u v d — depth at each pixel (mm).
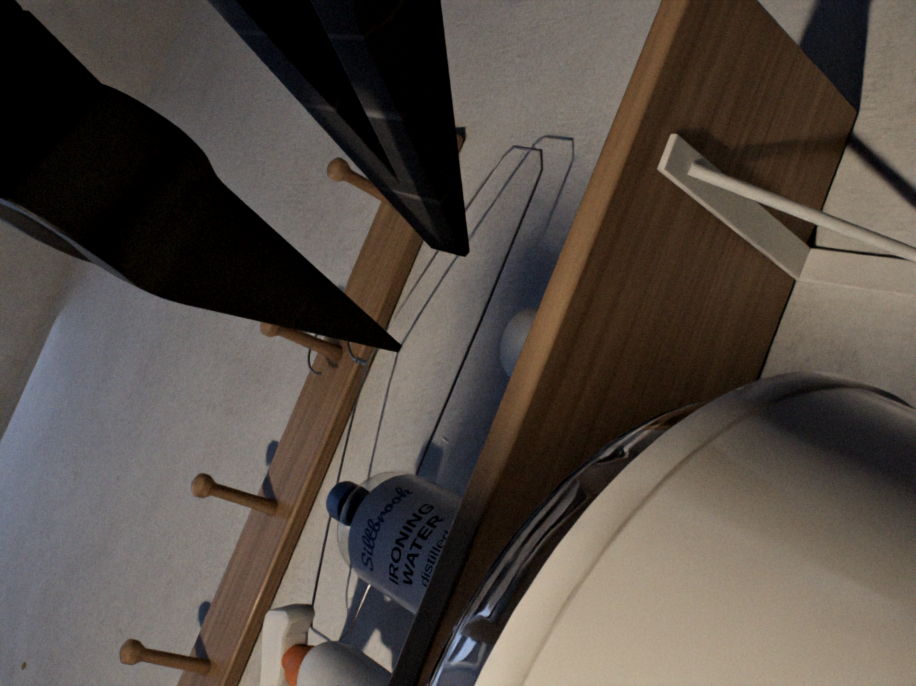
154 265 137
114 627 1096
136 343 1314
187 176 131
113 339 1370
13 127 122
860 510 238
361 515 664
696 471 258
